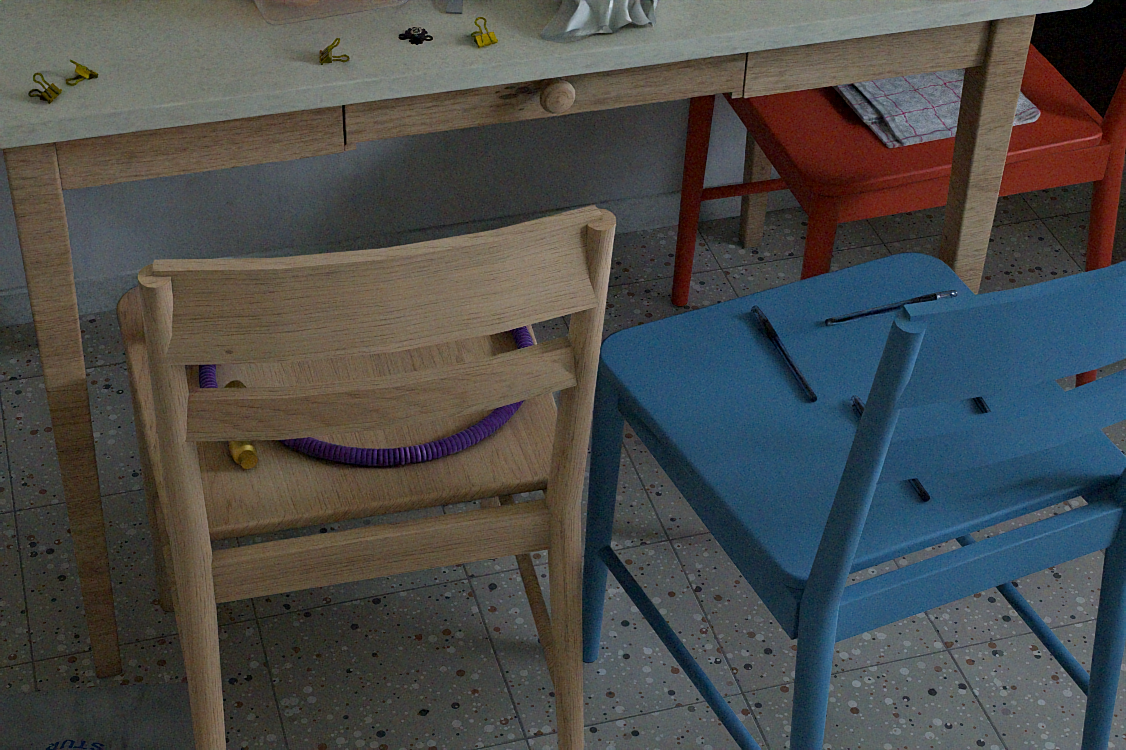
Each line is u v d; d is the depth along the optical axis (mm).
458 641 2257
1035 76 2376
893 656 2258
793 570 1726
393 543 1774
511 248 1517
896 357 1465
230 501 1773
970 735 2172
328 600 2301
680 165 2842
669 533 2402
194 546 1698
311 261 1479
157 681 2200
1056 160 2286
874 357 1957
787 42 1866
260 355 1522
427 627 2273
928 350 1475
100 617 2139
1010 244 2884
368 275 1491
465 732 2156
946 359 1485
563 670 1903
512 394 1638
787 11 1875
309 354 1528
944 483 1818
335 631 2264
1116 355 1552
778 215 2924
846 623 1739
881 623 1763
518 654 2245
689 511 2433
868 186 2200
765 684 2220
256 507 1768
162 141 1802
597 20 1839
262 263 1476
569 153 2772
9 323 2671
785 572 1726
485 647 2251
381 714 2172
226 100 1733
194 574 1726
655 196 2856
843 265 2833
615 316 2727
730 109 2805
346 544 1761
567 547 1817
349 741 2142
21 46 1787
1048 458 1849
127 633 2253
